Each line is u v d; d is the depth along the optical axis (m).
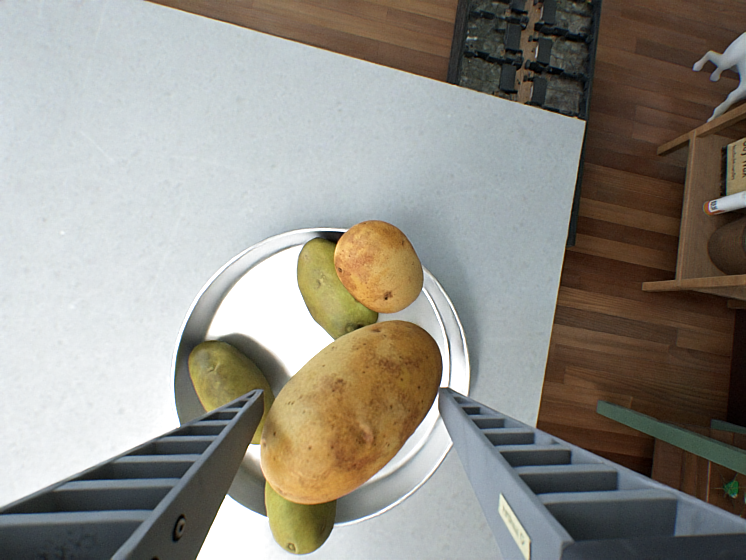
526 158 0.389
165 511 0.065
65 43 0.348
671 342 1.386
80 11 0.352
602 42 1.454
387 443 0.118
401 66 1.357
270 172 0.359
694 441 0.964
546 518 0.063
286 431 0.112
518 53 1.286
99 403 0.327
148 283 0.339
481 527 0.354
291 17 1.327
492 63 1.247
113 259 0.338
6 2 0.345
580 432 1.321
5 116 0.337
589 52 1.285
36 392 0.323
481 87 1.236
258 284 0.349
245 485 0.311
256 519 0.333
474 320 0.369
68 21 0.350
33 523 0.061
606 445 1.328
